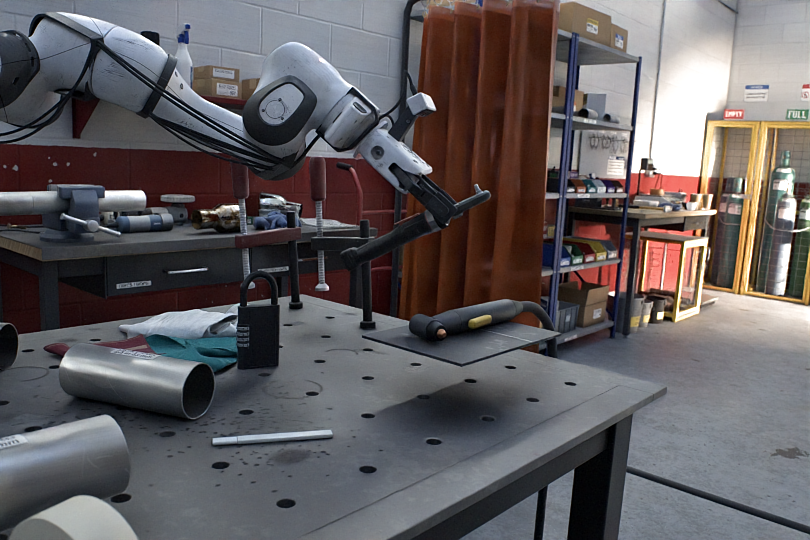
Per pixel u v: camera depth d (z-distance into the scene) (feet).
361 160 11.444
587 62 15.465
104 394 2.520
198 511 1.860
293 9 9.969
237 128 3.609
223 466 2.177
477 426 2.575
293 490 2.009
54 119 3.509
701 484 8.619
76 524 1.253
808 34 22.449
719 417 11.068
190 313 3.642
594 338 15.948
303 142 3.458
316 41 10.371
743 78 23.965
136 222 7.359
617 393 3.030
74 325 8.276
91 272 6.554
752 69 23.736
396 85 11.792
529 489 2.593
